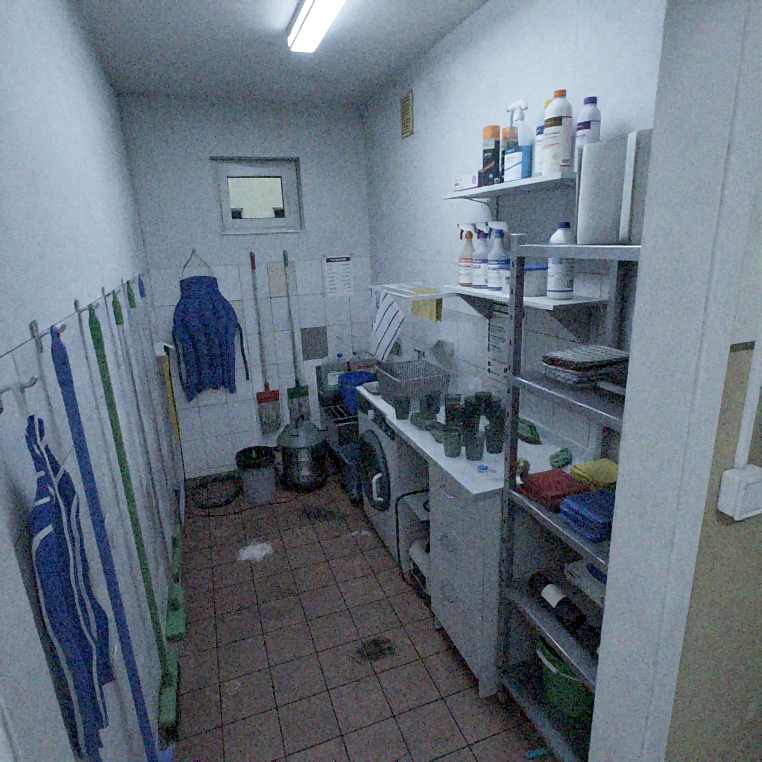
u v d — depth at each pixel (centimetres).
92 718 84.0
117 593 110.1
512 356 149.4
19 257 91.3
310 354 387.2
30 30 121.8
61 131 139.4
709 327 75.5
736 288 75.4
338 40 238.2
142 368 219.0
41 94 123.5
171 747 169.7
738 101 67.1
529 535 177.0
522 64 189.9
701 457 82.5
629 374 90.8
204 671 207.7
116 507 138.9
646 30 139.4
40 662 65.2
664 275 80.8
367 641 219.4
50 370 98.5
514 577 179.7
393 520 263.5
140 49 238.6
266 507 333.0
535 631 190.8
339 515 319.6
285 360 381.5
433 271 283.9
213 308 352.2
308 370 389.8
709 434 81.7
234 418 379.4
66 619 74.7
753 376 82.3
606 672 107.1
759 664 108.3
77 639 84.5
